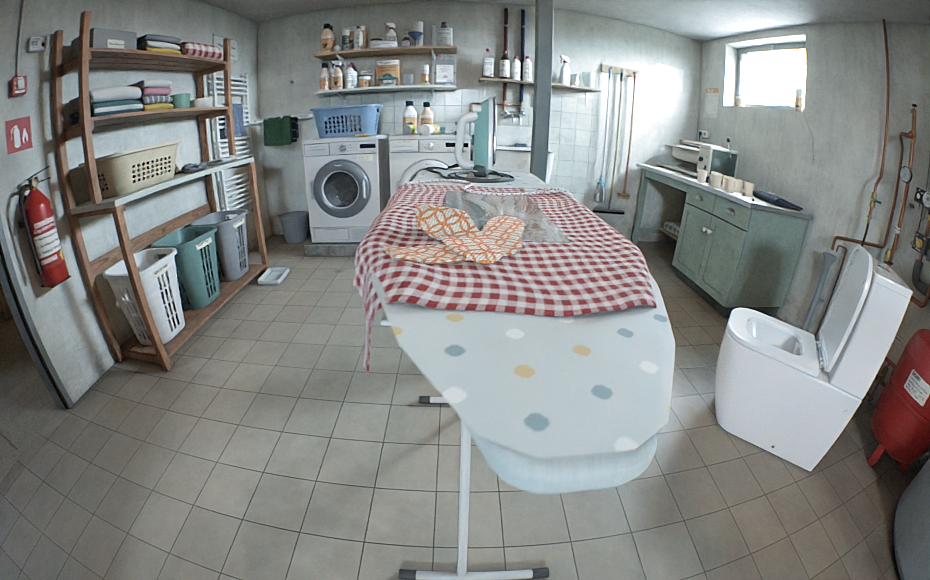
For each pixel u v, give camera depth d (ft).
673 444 3.774
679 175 8.059
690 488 3.141
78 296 4.034
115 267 4.711
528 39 8.816
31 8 1.727
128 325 5.268
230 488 3.188
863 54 2.791
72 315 3.889
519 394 0.747
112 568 1.864
